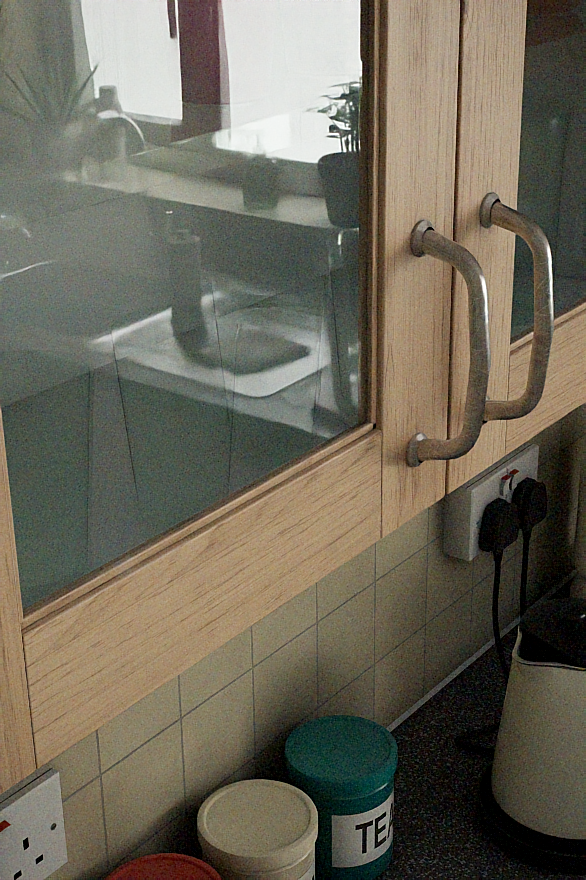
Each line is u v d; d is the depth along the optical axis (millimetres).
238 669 1313
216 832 1237
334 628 1432
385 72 726
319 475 765
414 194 773
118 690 672
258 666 1338
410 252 784
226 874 1226
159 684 696
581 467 1651
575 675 1307
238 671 1313
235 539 718
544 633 1343
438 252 778
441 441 826
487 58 800
